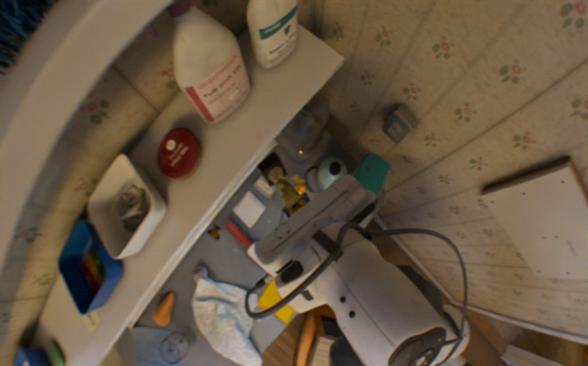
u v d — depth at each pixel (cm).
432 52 42.2
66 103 5.6
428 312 17.2
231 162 38.8
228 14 38.1
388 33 47.7
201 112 35.4
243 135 39.8
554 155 30.1
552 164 31.0
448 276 122.5
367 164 59.0
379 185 58.0
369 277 21.2
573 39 15.8
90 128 28.0
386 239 156.1
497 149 43.9
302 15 56.9
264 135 39.8
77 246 32.6
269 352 140.9
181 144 36.4
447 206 78.2
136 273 34.9
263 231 82.0
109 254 32.5
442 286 141.2
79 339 31.3
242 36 44.0
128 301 33.8
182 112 40.7
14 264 21.3
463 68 38.5
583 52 15.2
